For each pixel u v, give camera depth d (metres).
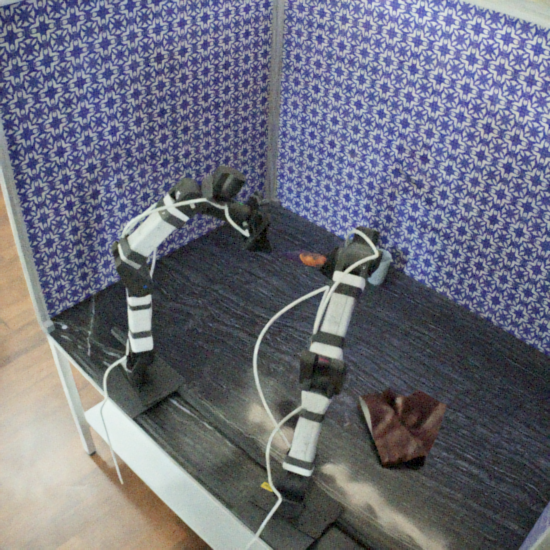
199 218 2.209
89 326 1.862
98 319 1.889
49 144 1.575
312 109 2.083
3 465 2.245
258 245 1.443
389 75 1.783
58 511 2.106
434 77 1.672
